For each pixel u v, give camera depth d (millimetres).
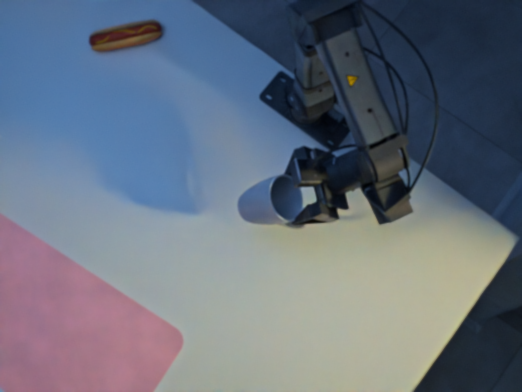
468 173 2580
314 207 1370
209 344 1544
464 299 1574
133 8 1707
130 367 1530
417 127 2613
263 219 1442
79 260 1578
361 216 1610
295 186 1331
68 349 1535
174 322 1553
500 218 2483
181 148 1636
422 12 2710
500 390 2421
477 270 1589
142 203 1607
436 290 1578
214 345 1544
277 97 1655
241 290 1570
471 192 2565
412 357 1546
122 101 1657
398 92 2641
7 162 1622
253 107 1660
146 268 1577
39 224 1593
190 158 1631
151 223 1598
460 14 2711
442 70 2662
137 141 1638
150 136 1641
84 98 1657
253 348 1544
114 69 1674
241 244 1592
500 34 2697
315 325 1557
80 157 1627
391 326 1559
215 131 1646
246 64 1682
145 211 1604
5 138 1634
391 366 1541
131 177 1619
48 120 1644
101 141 1636
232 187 1619
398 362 1543
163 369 1530
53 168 1621
